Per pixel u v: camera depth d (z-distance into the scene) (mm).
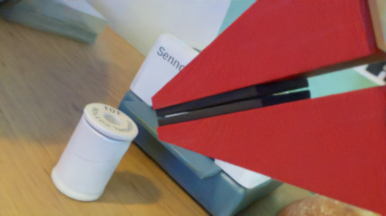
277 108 62
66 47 342
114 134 155
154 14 500
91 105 166
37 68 267
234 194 204
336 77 368
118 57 406
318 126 57
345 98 53
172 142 86
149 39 503
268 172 65
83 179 162
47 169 174
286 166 62
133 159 227
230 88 70
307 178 59
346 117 53
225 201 206
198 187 215
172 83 83
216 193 209
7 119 192
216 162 209
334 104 54
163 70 228
